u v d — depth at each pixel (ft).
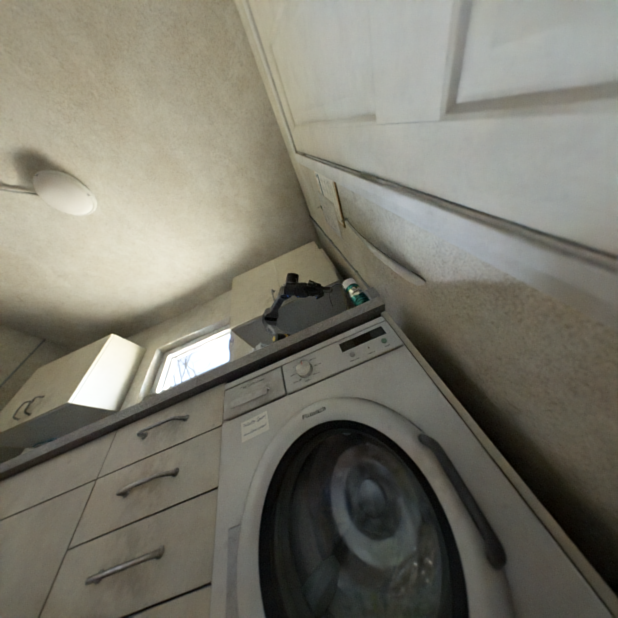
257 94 4.031
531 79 0.597
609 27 0.442
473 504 0.893
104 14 3.021
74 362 5.236
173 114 3.903
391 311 2.757
